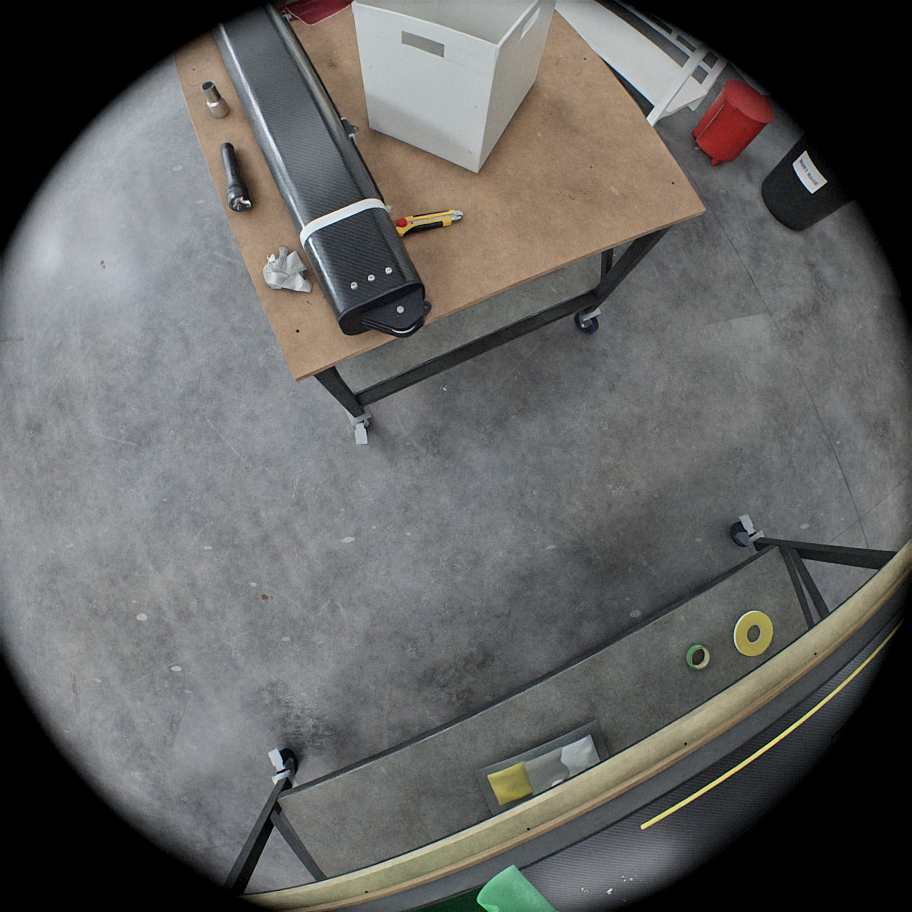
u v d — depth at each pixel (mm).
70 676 1759
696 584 1926
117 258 1948
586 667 1560
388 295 887
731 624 1597
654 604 1910
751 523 1837
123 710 1760
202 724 1775
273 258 1010
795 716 885
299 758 1782
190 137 2024
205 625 1817
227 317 1944
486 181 1073
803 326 2072
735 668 1582
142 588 1818
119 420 1880
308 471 1898
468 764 1510
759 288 2078
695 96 1970
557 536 1919
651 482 1959
